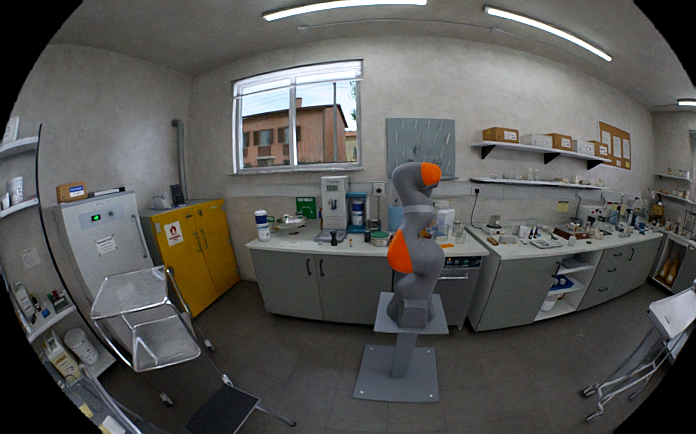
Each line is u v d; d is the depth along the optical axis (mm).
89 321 614
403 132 1714
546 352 942
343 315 1515
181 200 1642
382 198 1899
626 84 833
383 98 1678
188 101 1875
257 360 1150
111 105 906
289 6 975
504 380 834
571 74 1258
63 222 435
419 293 822
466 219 1847
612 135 1312
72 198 567
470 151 1695
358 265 1384
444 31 1323
